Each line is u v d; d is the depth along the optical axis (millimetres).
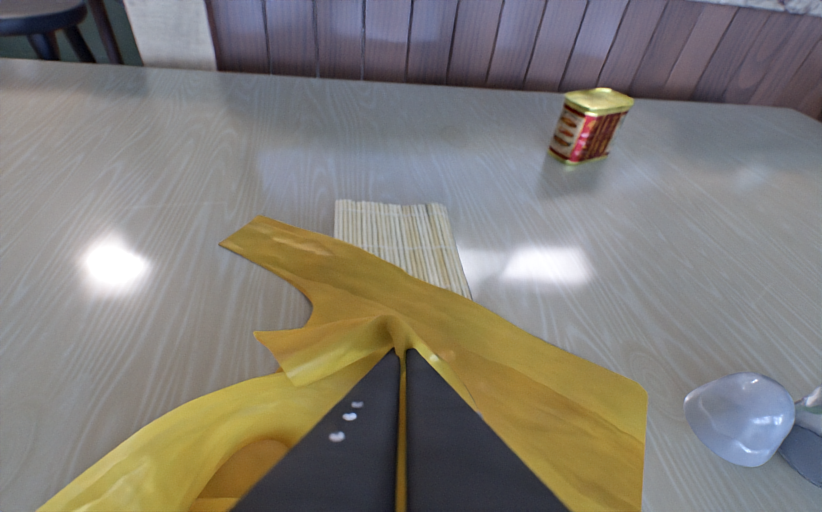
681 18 899
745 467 274
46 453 229
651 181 571
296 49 805
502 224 449
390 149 546
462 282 361
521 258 409
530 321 348
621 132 694
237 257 361
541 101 759
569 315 359
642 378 318
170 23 706
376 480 82
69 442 234
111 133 489
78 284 318
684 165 625
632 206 513
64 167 428
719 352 348
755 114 863
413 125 611
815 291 429
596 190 532
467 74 897
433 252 386
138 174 434
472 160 552
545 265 406
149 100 565
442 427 103
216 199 419
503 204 479
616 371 320
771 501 259
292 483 79
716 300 398
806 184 629
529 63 909
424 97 701
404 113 640
